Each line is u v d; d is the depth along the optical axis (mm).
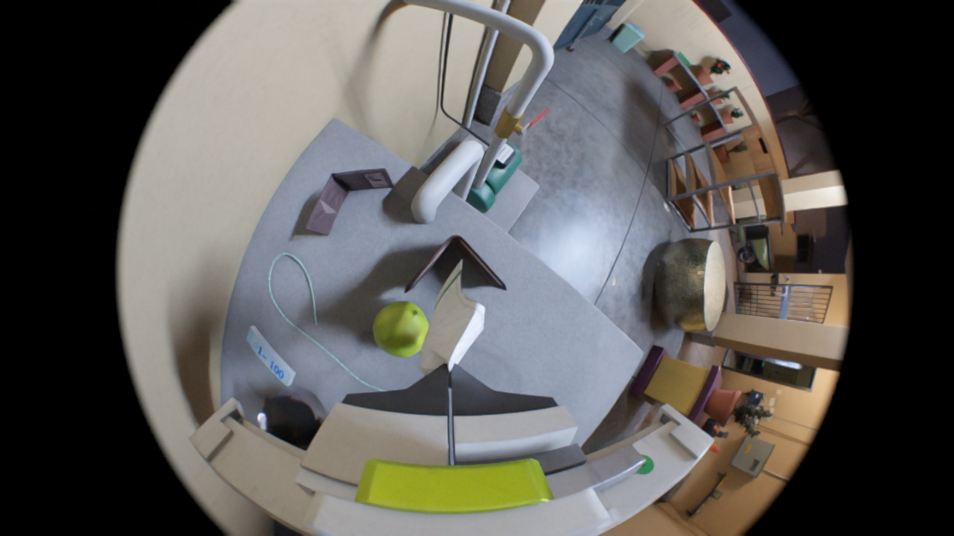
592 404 342
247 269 204
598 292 992
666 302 986
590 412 342
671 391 816
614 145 1042
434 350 115
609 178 1019
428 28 216
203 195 81
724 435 865
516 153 616
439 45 286
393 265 266
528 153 906
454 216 283
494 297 295
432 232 277
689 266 832
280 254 223
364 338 256
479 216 290
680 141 1321
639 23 860
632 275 1054
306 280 236
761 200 710
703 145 788
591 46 1082
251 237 214
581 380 332
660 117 1244
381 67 235
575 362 328
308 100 167
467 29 284
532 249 908
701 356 1412
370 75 232
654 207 1119
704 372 676
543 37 132
